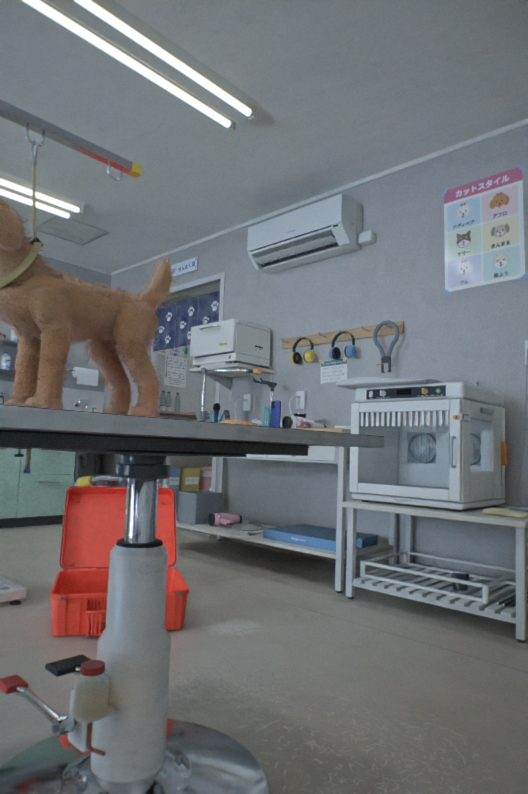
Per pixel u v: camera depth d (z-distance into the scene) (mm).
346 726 1325
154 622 1009
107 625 1011
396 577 2565
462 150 2958
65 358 877
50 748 1115
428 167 3094
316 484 3441
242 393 3984
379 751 1217
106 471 5182
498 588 2395
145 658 979
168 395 5918
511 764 1179
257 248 3685
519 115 2700
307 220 3383
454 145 2981
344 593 2592
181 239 4505
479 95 2563
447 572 2676
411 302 3092
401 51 2301
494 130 2831
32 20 2198
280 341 3769
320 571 3054
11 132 3014
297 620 2151
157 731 989
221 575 2870
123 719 960
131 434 750
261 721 1335
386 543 3023
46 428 645
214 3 2086
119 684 966
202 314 4491
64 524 2320
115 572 1007
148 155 3213
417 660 1771
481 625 2165
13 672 1561
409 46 2271
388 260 3223
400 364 3105
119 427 718
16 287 847
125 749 956
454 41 2232
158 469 1031
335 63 2390
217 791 987
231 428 869
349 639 1952
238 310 4097
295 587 2674
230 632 1981
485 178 2853
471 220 2885
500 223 2775
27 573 2746
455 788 1087
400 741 1263
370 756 1195
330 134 2933
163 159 3252
